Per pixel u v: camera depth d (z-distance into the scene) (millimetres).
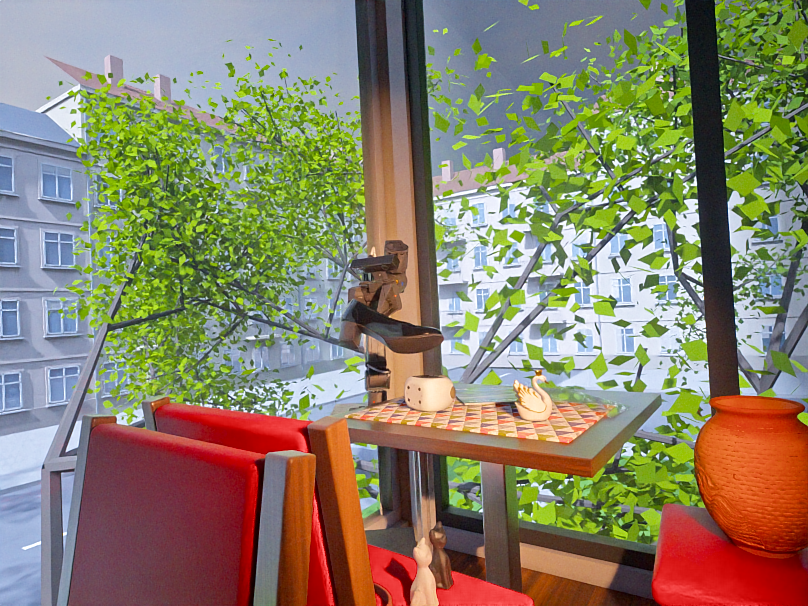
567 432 1008
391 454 2188
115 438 585
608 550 1774
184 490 484
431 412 1270
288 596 400
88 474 613
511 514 1284
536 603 1686
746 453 960
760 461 943
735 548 1027
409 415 1248
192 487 477
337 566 562
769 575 924
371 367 1579
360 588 558
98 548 571
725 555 1002
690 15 1614
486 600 895
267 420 612
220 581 432
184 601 459
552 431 1021
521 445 947
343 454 548
